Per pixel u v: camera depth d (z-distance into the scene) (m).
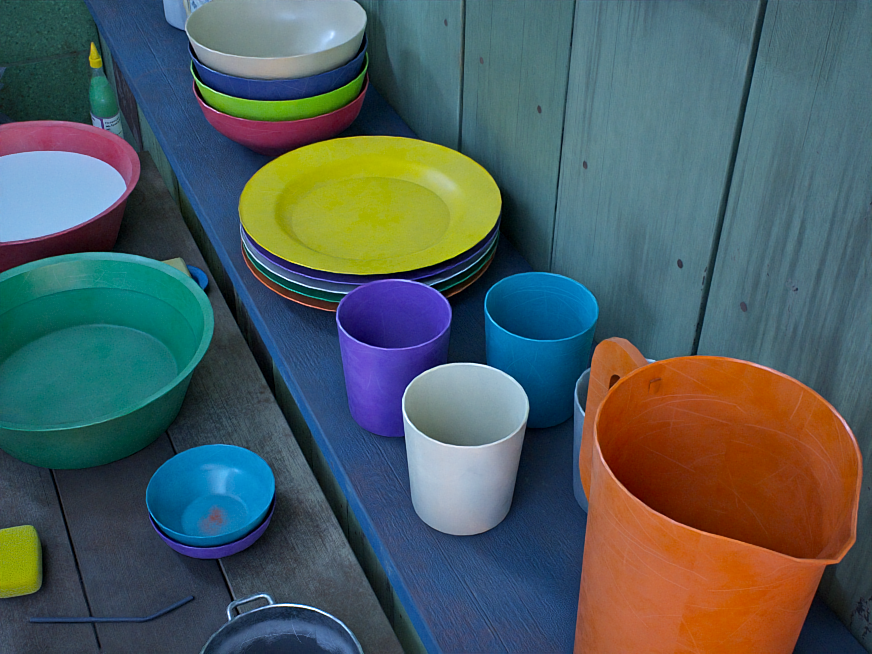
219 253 0.957
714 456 0.594
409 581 0.680
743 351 0.691
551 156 0.858
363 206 0.917
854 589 0.650
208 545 1.513
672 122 0.699
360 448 0.764
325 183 0.943
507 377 0.699
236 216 0.975
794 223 0.618
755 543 0.609
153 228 2.188
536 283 0.786
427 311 0.778
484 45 0.915
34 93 3.013
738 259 0.673
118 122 2.267
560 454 0.763
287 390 1.943
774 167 0.622
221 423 1.780
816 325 0.622
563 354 0.736
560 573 0.686
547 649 0.644
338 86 0.997
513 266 0.925
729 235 0.675
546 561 0.693
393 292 0.778
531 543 0.703
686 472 0.603
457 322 0.869
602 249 0.819
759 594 0.496
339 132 1.029
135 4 1.305
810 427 0.548
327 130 1.012
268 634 1.420
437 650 0.645
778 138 0.613
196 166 1.037
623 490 0.492
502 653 0.642
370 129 1.093
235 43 1.061
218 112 0.997
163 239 2.160
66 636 1.475
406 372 0.732
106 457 1.686
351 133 1.086
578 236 0.847
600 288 0.836
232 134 1.010
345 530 1.805
